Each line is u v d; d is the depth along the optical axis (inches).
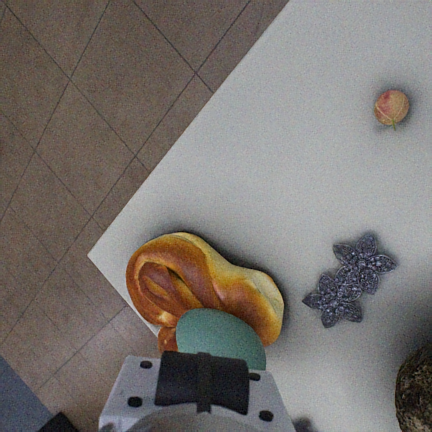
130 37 43.05
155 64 43.07
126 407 5.99
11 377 90.29
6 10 48.95
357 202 11.16
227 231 13.50
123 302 61.65
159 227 14.76
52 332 74.41
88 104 49.26
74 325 70.18
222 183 12.84
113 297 62.23
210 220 13.63
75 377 77.35
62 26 46.29
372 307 12.26
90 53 46.12
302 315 13.54
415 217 10.63
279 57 10.51
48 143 55.04
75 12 44.77
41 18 47.13
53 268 66.16
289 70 10.53
